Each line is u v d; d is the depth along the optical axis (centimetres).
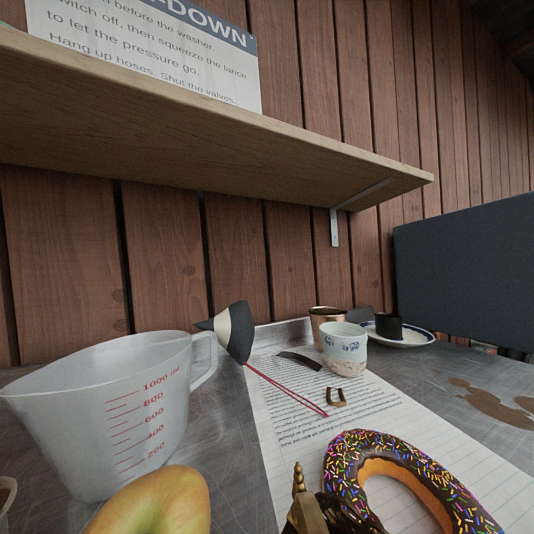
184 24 35.9
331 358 26.6
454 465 14.3
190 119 20.0
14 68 14.5
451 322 46.8
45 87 16.0
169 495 9.6
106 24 30.8
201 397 23.7
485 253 40.1
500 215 37.7
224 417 20.2
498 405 20.1
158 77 33.9
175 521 8.7
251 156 26.8
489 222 39.2
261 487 13.5
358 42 57.4
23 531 11.7
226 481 14.0
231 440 17.4
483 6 93.2
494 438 16.4
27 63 14.2
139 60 32.7
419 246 52.2
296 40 47.5
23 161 25.6
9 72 14.8
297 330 42.5
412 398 21.8
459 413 19.3
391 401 21.5
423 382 24.7
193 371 30.3
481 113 94.8
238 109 20.3
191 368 31.3
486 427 17.5
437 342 37.3
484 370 26.8
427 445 16.0
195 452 16.4
